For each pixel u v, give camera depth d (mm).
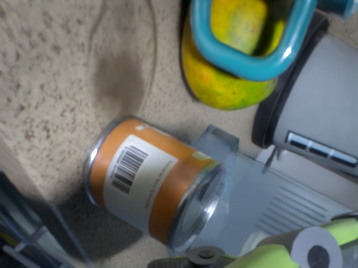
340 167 476
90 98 164
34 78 133
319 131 434
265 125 451
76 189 192
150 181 177
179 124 265
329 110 415
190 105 264
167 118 243
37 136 148
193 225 219
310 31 402
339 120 417
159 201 177
